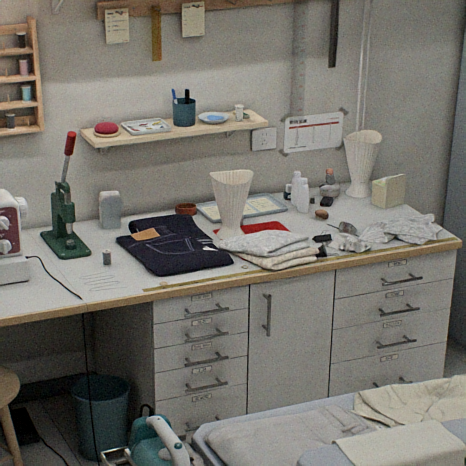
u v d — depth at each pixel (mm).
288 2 4239
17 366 4542
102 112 4193
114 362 4424
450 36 4561
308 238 4124
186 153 4384
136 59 4148
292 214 4425
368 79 4518
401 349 4400
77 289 3894
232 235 4220
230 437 2937
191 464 2954
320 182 4652
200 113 4330
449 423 2826
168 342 4013
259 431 2969
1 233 3860
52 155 4199
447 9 4503
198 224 4340
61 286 3911
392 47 4492
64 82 4093
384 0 4390
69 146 3883
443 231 4307
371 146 4450
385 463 2682
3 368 4023
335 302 4190
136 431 2901
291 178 4596
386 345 4308
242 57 4289
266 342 4161
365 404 3141
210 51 4234
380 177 4743
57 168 4229
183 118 4199
